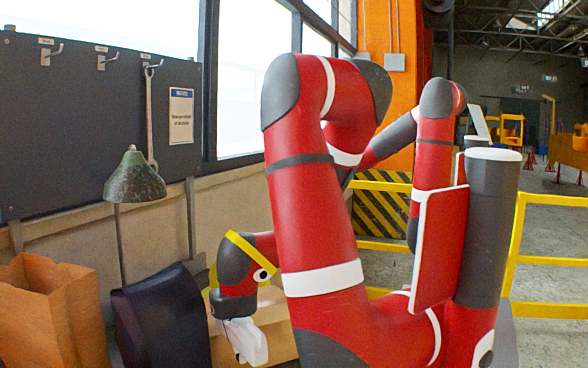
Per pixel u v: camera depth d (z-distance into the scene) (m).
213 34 1.666
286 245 0.470
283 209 0.477
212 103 1.720
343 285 0.446
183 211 1.591
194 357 0.783
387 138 1.209
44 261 0.788
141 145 1.203
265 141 0.521
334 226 0.461
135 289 0.703
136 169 0.775
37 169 0.832
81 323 0.703
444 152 0.944
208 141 1.734
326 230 0.457
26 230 0.849
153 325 0.686
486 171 0.439
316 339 0.438
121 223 1.245
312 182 0.467
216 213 1.848
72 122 0.928
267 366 0.964
